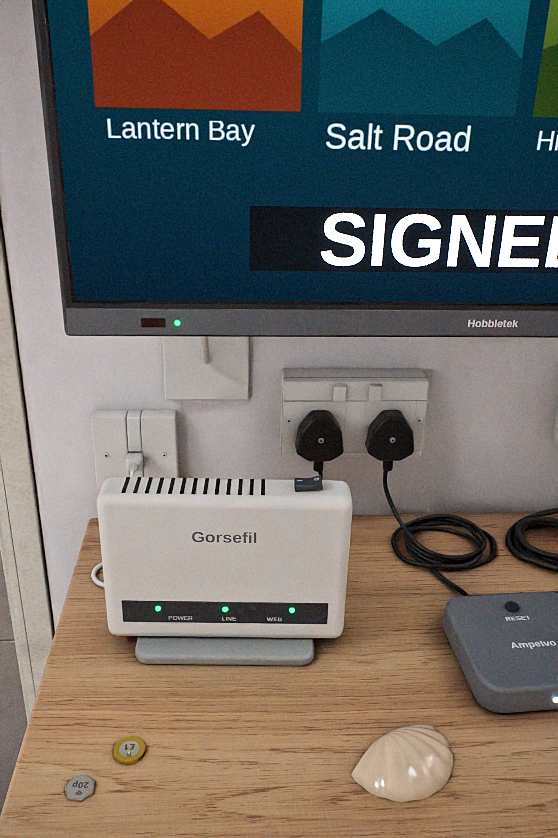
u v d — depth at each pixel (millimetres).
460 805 523
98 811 512
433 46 566
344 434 788
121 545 606
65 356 772
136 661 639
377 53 566
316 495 598
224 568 617
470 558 776
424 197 613
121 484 605
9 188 700
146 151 585
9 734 1334
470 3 556
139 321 641
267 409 811
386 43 564
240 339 767
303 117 582
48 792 524
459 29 563
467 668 619
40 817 507
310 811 516
